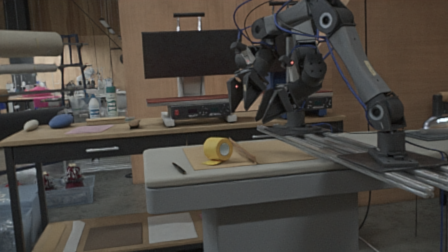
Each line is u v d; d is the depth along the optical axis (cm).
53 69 530.1
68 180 411.2
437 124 144.6
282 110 120.7
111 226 296.4
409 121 361.1
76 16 1429.7
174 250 263.4
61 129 275.9
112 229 290.6
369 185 119.5
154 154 139.9
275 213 122.0
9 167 238.1
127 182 479.3
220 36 272.7
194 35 268.8
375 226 316.7
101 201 412.5
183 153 139.2
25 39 494.3
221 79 474.5
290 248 124.2
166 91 464.1
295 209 123.0
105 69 1468.8
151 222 300.4
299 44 133.7
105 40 1457.2
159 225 293.8
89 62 1455.6
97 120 287.8
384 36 347.1
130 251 258.0
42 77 1431.9
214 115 260.1
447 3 354.7
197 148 145.8
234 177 111.4
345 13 110.3
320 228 125.4
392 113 101.3
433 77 360.5
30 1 1396.4
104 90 942.3
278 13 122.5
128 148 249.8
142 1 447.8
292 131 156.1
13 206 241.0
